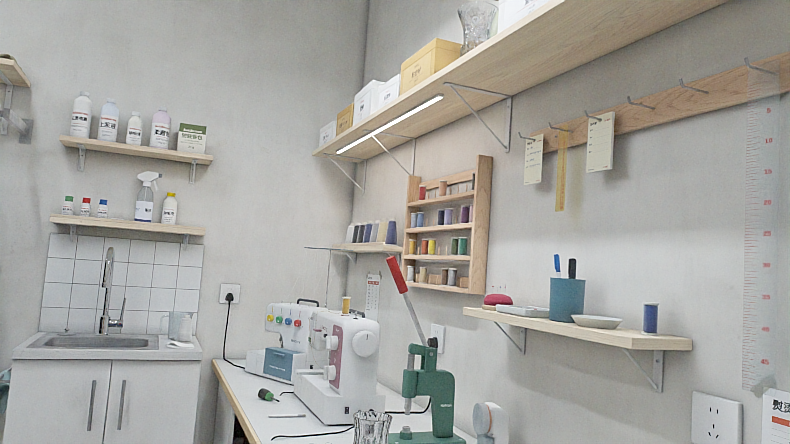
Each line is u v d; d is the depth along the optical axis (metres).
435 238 1.952
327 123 2.798
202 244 2.546
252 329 2.610
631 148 1.170
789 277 0.854
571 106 1.359
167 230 2.373
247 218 2.628
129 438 2.007
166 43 2.532
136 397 2.023
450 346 1.781
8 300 2.256
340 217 2.799
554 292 1.187
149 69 2.500
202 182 2.560
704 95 1.004
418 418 1.766
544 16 1.103
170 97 2.527
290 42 2.748
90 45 2.415
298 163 2.732
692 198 1.024
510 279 1.519
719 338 0.948
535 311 1.242
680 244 1.038
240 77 2.649
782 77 0.878
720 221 0.968
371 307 2.444
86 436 1.957
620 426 1.124
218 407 2.466
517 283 1.488
